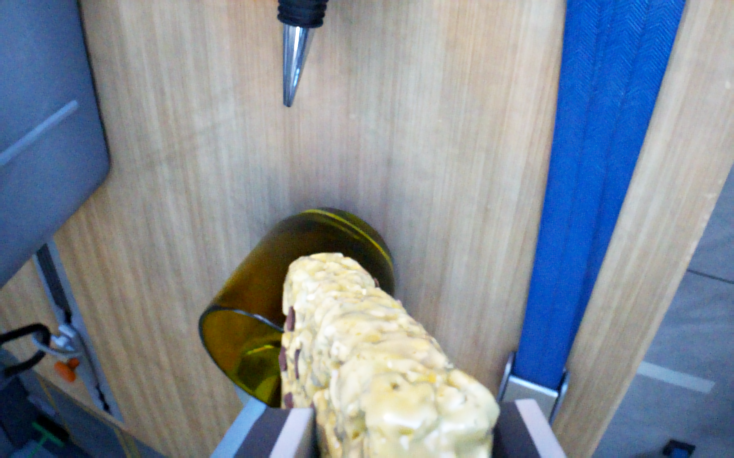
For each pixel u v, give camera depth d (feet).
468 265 1.029
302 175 1.096
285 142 1.079
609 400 1.038
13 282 1.936
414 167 0.986
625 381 1.004
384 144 0.991
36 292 1.876
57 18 1.092
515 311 1.032
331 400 0.279
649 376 4.505
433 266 1.062
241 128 1.110
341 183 1.065
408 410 0.209
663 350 4.347
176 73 1.121
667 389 4.494
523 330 1.007
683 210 0.830
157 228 1.369
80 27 1.159
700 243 3.867
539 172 0.897
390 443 0.203
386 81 0.939
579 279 0.926
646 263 0.888
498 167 0.922
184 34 1.071
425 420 0.208
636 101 0.787
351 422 0.231
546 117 0.856
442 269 1.057
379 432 0.207
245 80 1.056
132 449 10.232
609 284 0.931
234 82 1.069
